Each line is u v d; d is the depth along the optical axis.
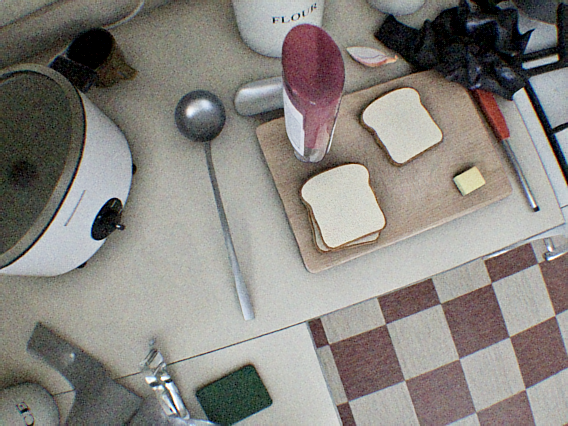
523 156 0.637
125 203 0.632
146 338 0.594
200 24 0.689
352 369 1.442
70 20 0.644
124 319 0.599
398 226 0.597
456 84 0.637
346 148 0.620
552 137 0.643
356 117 0.629
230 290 0.605
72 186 0.461
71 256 0.543
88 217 0.522
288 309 0.599
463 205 0.601
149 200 0.632
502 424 1.389
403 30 0.673
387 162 0.615
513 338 1.449
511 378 1.421
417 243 0.614
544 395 1.404
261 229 0.621
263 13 0.553
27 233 0.436
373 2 0.675
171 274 0.611
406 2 0.647
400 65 0.668
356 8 0.690
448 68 0.599
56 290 0.608
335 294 0.602
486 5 0.651
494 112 0.631
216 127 0.647
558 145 0.640
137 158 0.645
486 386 1.419
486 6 0.652
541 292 1.478
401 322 1.470
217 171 0.639
